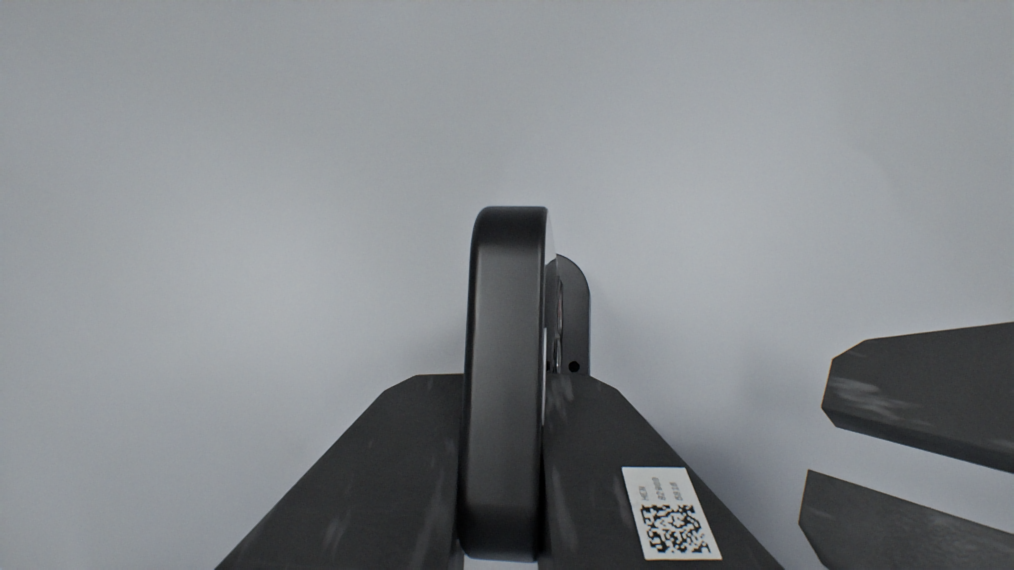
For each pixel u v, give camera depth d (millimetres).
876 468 202
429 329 202
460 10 222
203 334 198
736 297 209
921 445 104
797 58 226
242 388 196
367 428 86
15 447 189
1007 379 88
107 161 206
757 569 64
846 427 114
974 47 231
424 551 65
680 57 224
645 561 65
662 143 218
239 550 65
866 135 222
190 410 194
